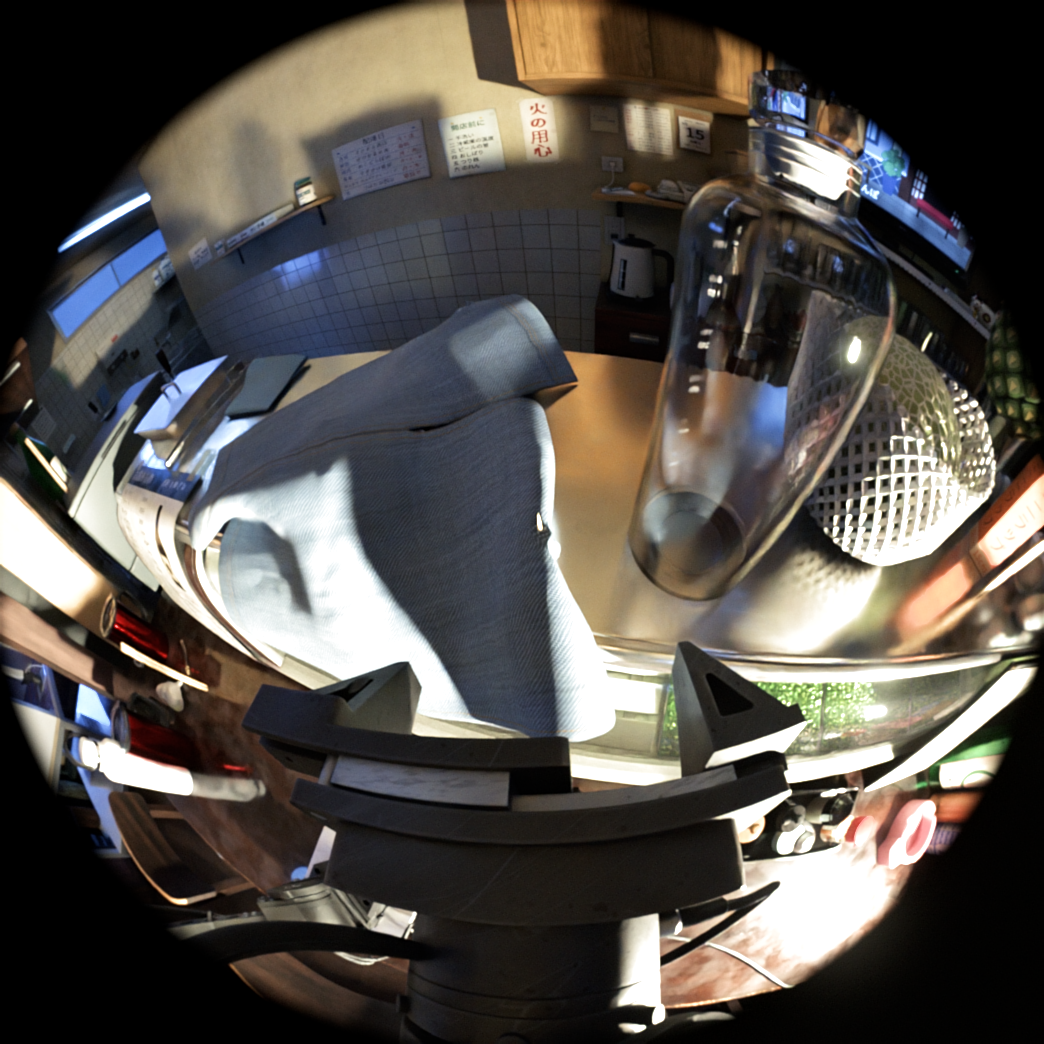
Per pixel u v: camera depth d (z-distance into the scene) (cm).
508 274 123.4
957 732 12.6
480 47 32.2
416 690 12.8
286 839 30.7
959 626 12.2
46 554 20.5
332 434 21.7
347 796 5.6
